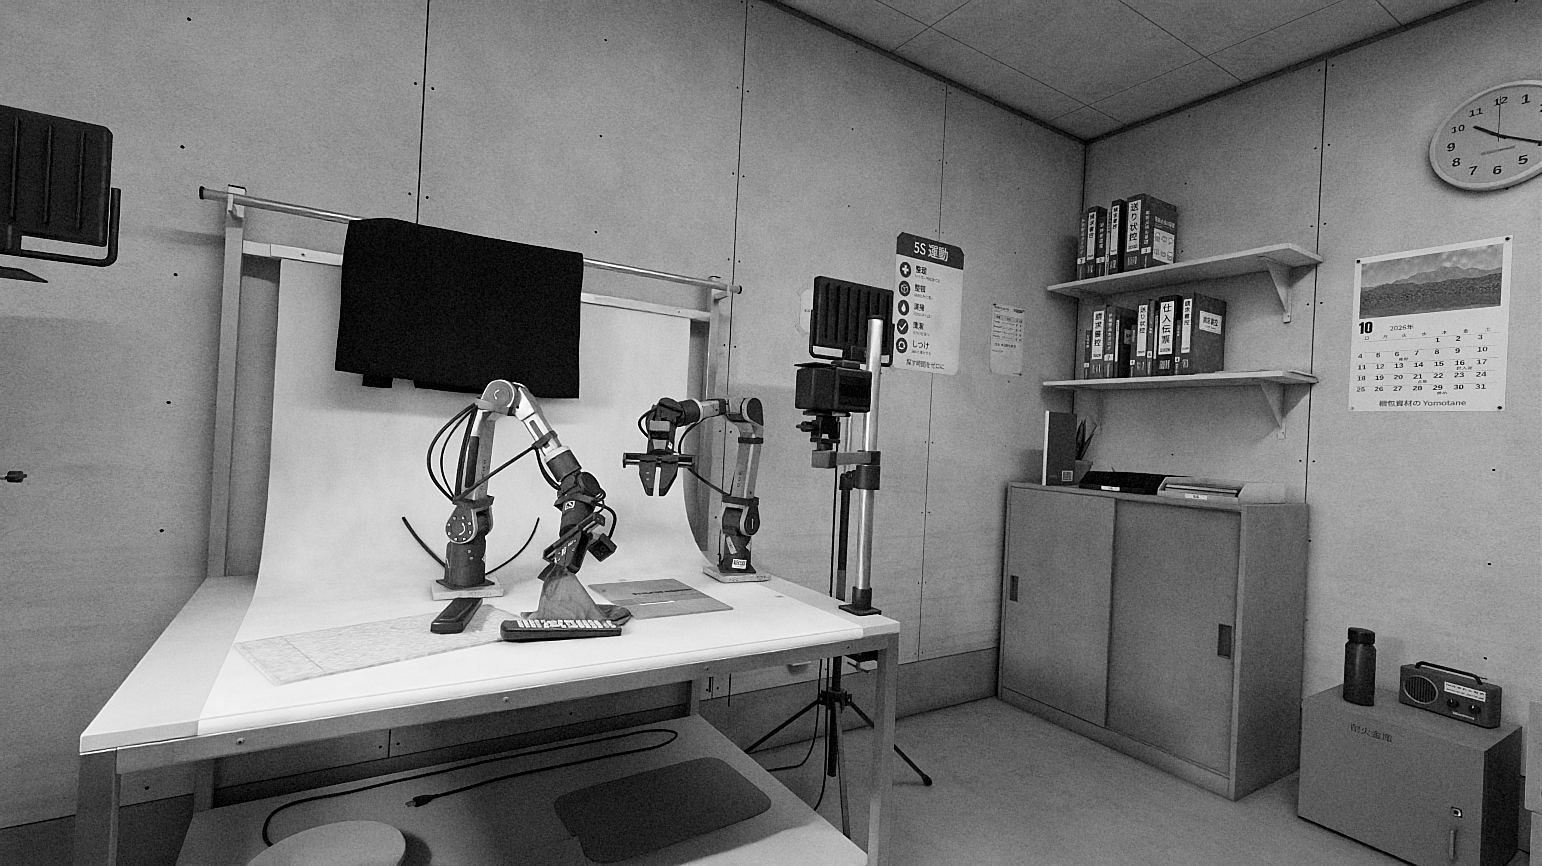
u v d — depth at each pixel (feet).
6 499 4.445
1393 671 7.175
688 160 6.942
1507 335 6.586
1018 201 9.645
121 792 4.772
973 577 9.329
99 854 2.486
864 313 6.380
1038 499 9.089
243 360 5.074
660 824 4.898
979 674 9.437
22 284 4.461
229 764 5.085
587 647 3.678
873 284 8.272
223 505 4.862
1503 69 6.696
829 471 7.983
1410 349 7.173
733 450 7.295
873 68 8.196
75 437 4.608
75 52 4.568
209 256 4.957
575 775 5.565
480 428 4.665
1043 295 9.986
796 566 7.764
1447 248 6.970
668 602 4.674
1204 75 8.487
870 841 4.550
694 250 7.000
